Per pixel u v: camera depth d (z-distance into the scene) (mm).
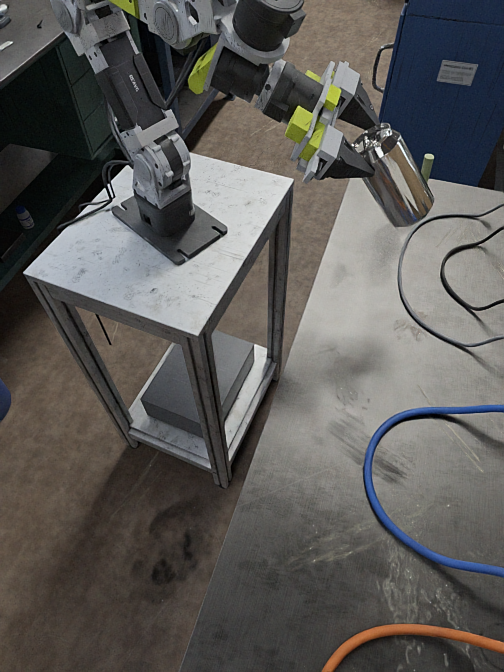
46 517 1388
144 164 762
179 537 1350
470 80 1266
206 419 1054
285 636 516
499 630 516
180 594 1266
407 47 1254
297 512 592
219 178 999
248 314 1813
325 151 521
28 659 1188
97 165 2107
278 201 953
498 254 845
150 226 891
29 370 1683
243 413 1407
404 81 1322
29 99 1577
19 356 1718
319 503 598
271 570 554
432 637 513
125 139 760
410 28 1218
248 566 557
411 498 599
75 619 1237
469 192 945
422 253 849
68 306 941
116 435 1534
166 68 1945
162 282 831
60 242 894
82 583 1286
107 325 1794
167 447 1361
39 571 1305
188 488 1431
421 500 598
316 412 671
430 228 886
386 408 673
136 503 1407
